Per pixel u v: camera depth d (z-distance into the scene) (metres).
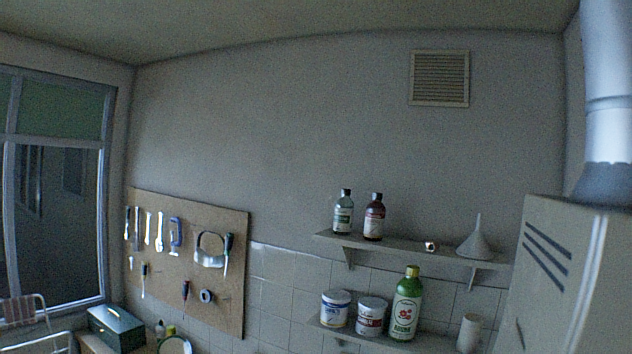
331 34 1.165
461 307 0.935
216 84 1.415
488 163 0.921
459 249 0.861
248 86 1.331
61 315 1.377
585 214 0.207
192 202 1.433
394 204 1.054
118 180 1.712
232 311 1.326
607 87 0.265
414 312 0.908
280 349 1.237
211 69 1.433
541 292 0.290
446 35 0.977
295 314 1.207
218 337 1.392
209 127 1.425
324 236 0.994
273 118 1.271
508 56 0.886
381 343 0.907
